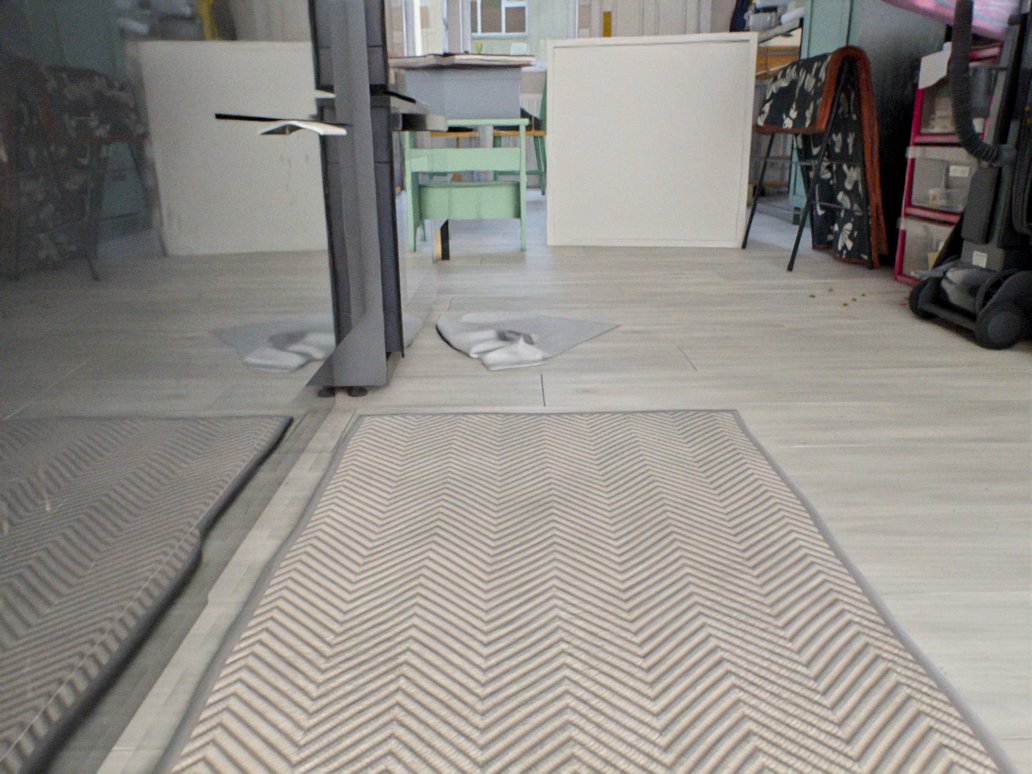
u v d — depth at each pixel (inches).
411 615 28.95
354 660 26.52
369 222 49.62
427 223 69.74
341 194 44.25
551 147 123.97
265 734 23.28
